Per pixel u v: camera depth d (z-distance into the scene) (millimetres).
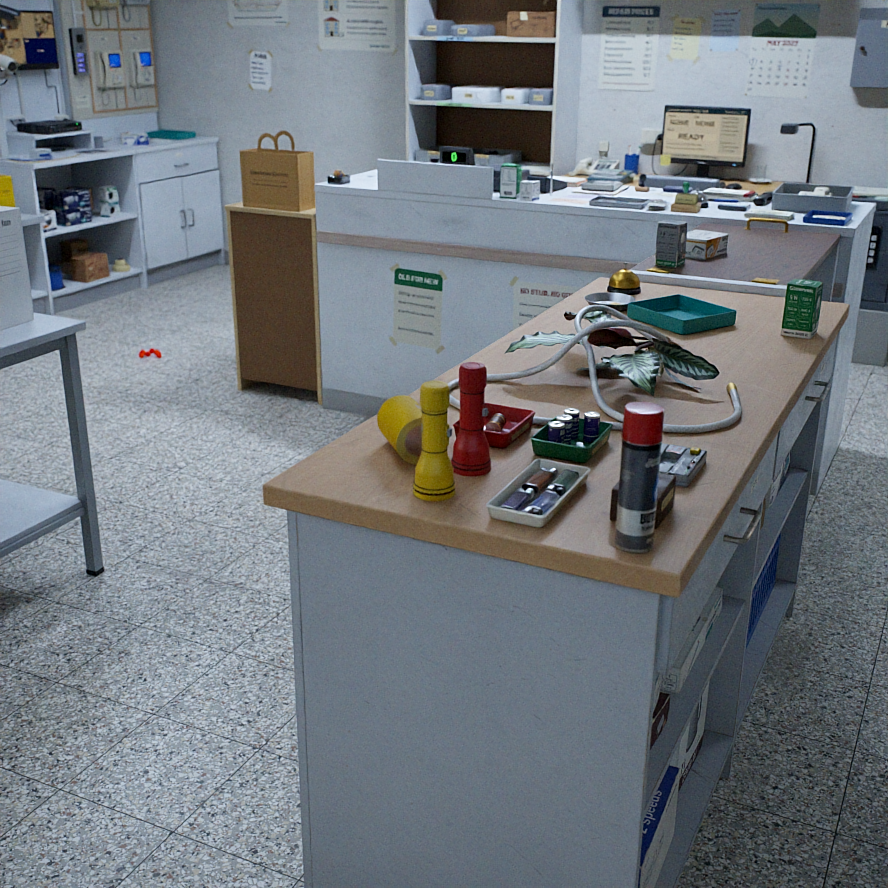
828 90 5353
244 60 6704
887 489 3903
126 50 6739
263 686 2738
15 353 2855
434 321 4281
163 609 3085
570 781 1642
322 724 1830
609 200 3981
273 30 6552
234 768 2444
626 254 3859
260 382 4966
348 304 4429
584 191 4145
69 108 6443
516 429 1853
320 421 4501
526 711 1635
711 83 5574
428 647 1677
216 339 5604
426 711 1721
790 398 2089
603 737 1589
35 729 2573
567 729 1613
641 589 1461
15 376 5014
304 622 1773
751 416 1991
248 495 3811
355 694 1775
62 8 6247
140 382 4951
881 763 2482
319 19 6399
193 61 6864
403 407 1788
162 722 2599
